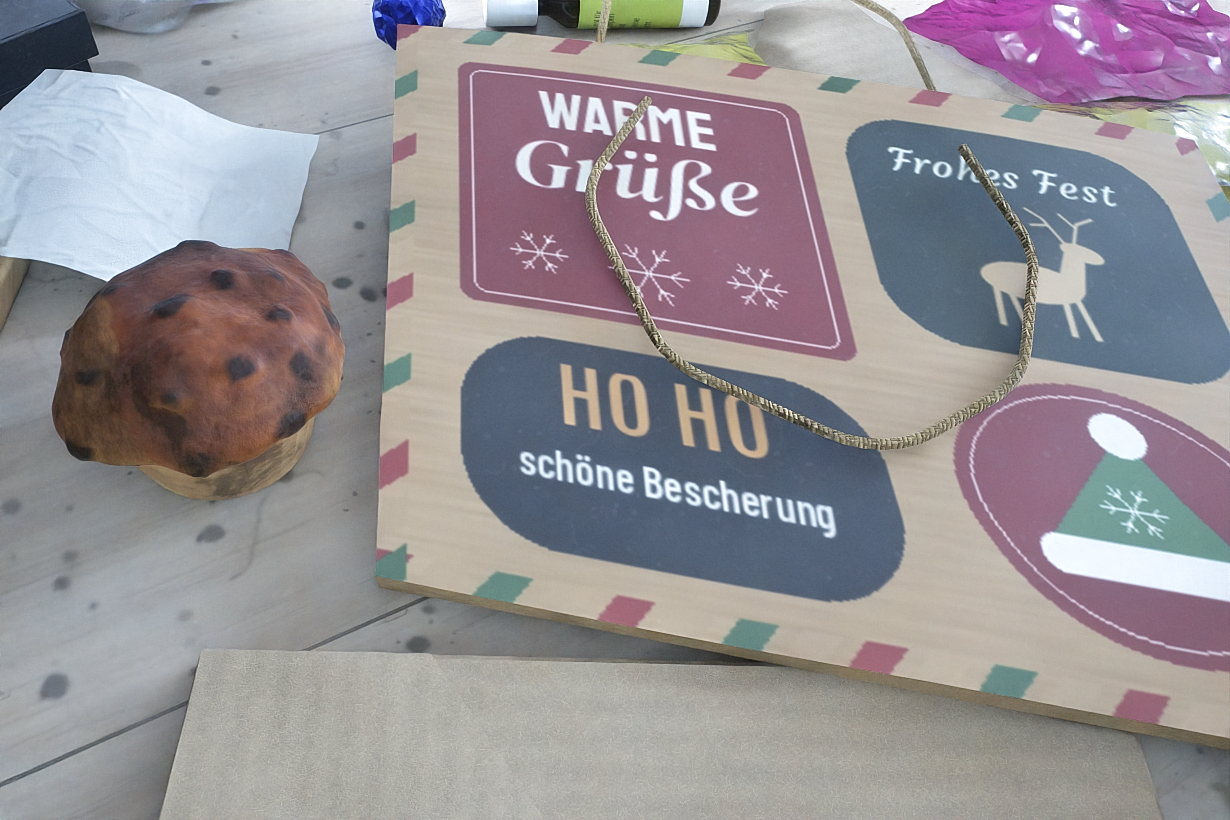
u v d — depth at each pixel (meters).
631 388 0.294
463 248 0.321
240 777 0.232
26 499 0.281
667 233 0.324
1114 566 0.266
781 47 0.441
